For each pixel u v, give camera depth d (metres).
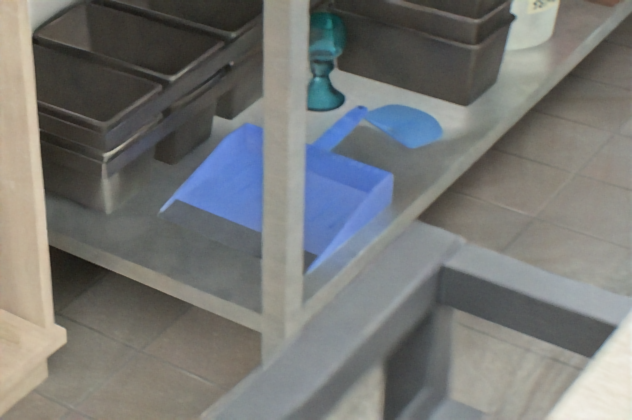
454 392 2.014
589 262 2.232
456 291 0.809
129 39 2.324
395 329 0.786
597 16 2.523
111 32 2.343
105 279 2.294
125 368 2.112
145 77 2.168
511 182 2.428
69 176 2.141
